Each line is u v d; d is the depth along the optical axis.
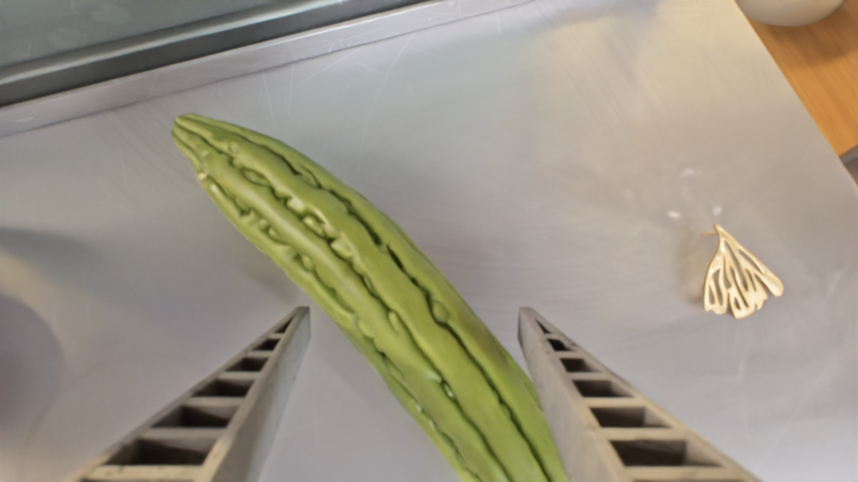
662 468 0.093
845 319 0.200
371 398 0.181
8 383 0.176
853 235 0.212
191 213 0.199
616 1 0.243
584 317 0.195
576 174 0.213
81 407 0.175
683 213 0.211
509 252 0.201
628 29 0.238
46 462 0.169
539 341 0.146
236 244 0.196
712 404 0.187
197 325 0.186
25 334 0.182
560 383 0.124
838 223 0.213
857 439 0.186
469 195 0.208
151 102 0.213
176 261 0.193
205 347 0.184
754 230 0.210
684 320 0.196
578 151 0.217
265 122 0.213
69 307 0.185
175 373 0.180
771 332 0.197
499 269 0.199
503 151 0.215
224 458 0.096
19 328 0.182
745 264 0.198
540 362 0.143
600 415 0.114
